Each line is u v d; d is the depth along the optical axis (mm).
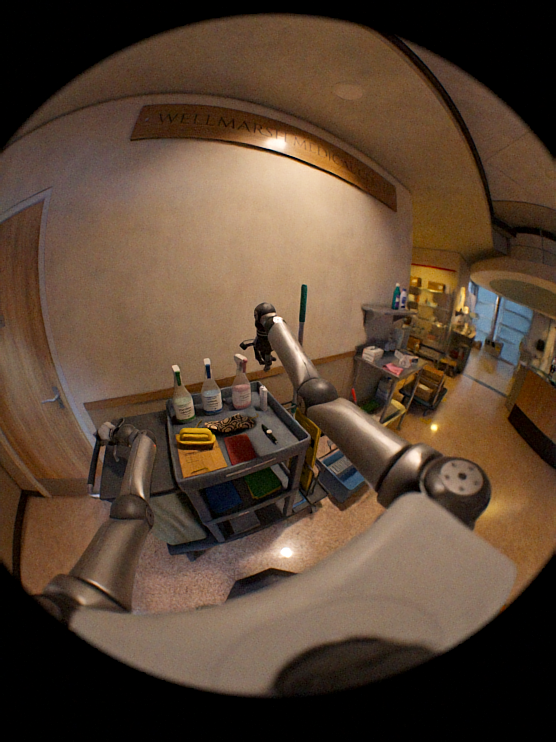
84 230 508
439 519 79
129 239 658
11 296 341
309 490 1123
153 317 860
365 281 1482
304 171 896
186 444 676
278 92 419
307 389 429
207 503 766
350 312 1514
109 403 854
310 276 1215
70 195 367
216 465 636
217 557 805
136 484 316
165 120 395
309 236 1101
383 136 675
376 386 2205
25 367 498
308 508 1164
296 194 948
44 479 623
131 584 87
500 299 4044
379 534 86
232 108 505
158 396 1002
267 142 701
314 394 415
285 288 1162
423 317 4098
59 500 684
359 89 285
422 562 53
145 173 540
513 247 1268
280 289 1149
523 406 1337
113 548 122
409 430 1960
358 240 1296
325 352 1529
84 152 270
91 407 796
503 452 1177
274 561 815
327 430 350
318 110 565
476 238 1701
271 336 586
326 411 365
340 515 1135
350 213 1171
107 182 458
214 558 794
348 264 1331
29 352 504
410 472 182
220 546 888
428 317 3970
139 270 743
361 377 1938
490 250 1782
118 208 560
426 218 1931
